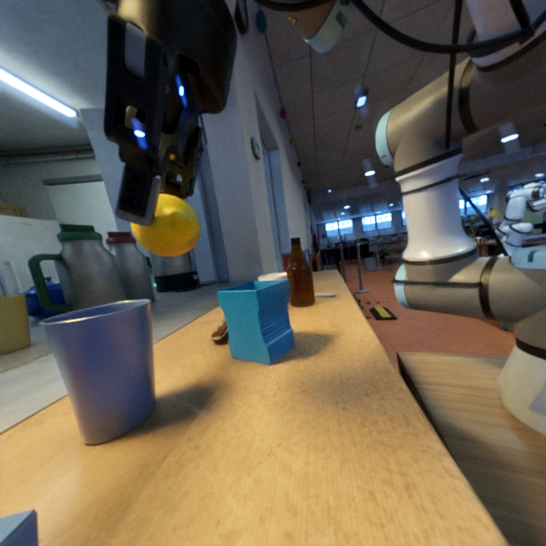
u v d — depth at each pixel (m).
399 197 13.411
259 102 1.794
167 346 0.465
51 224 3.293
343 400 0.244
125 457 0.221
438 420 0.347
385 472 0.175
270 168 2.599
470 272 0.363
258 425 0.226
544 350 0.324
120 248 0.956
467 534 0.146
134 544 0.161
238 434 0.219
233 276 1.415
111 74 0.157
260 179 1.566
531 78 0.273
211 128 1.315
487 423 0.342
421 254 0.387
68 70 2.183
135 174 0.184
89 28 1.863
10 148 3.381
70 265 0.732
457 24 0.239
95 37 1.918
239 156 1.311
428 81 3.539
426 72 3.350
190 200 1.797
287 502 0.163
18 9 1.790
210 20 0.195
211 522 0.161
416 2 2.438
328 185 8.036
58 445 0.256
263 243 1.464
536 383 0.329
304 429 0.214
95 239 0.777
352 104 3.642
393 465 0.179
